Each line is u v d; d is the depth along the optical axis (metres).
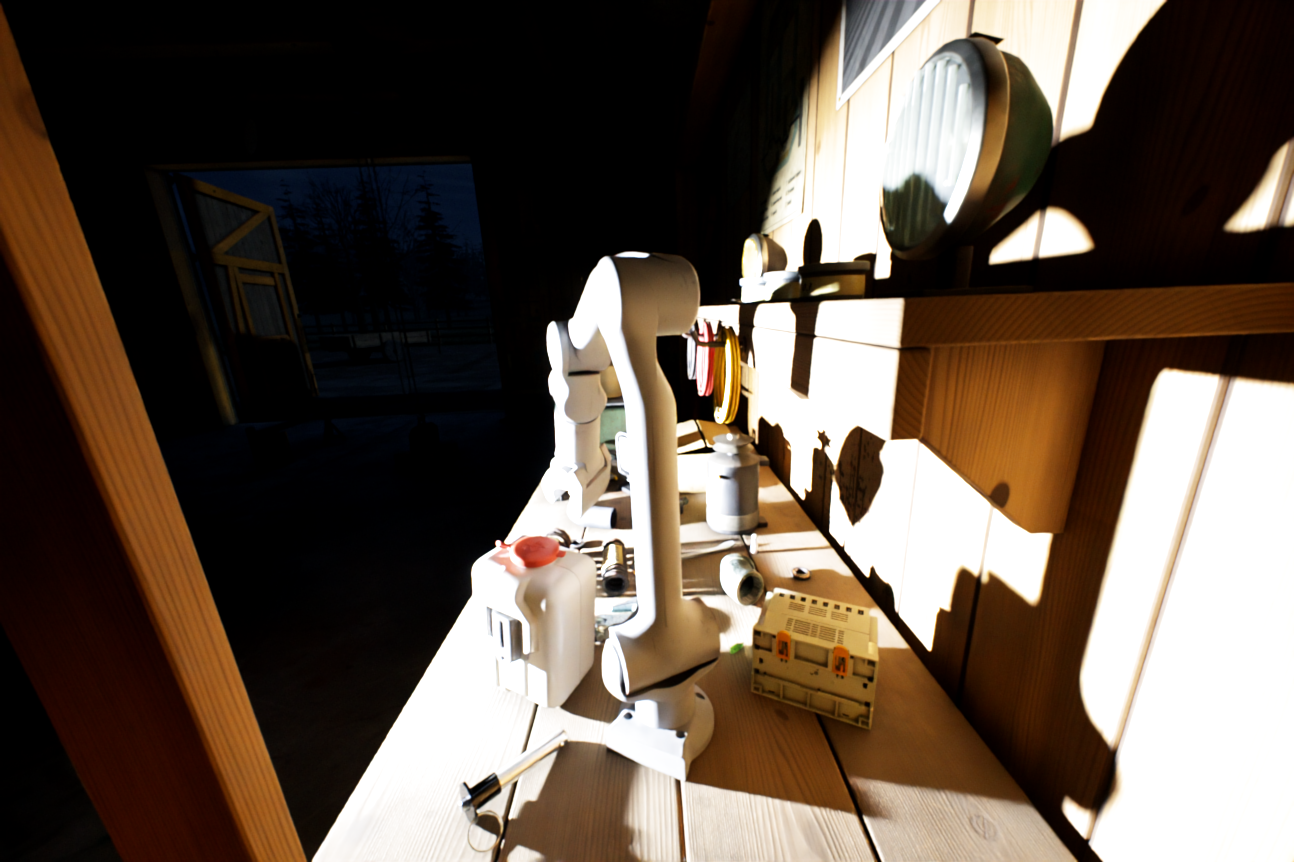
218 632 0.237
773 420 1.290
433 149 5.152
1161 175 0.303
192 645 0.223
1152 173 0.308
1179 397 0.298
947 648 0.553
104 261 5.390
